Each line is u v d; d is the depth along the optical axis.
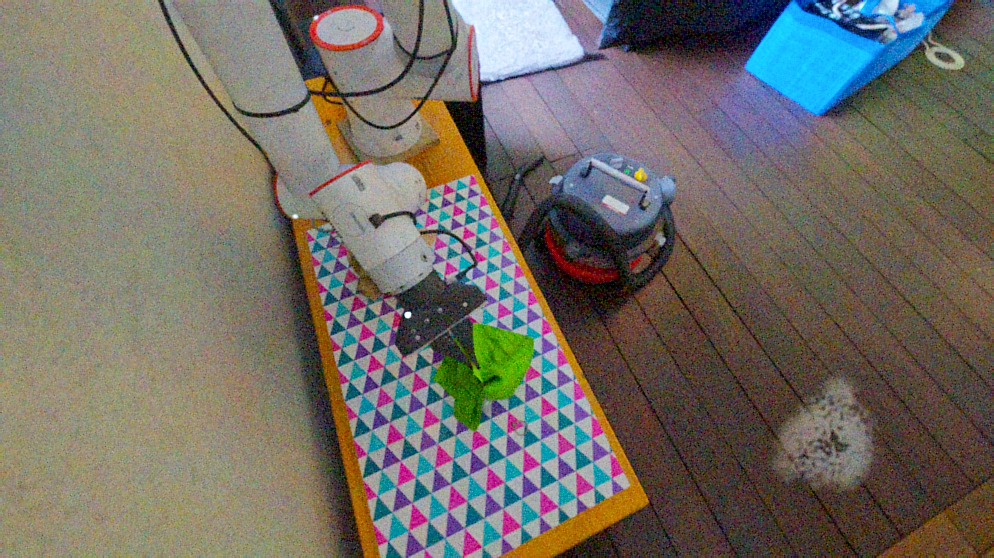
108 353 0.290
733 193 1.411
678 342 1.156
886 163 1.479
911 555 0.915
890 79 1.702
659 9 1.529
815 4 1.475
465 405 0.503
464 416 0.502
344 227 0.396
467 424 0.498
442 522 0.479
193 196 0.489
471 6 1.875
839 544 0.926
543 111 1.607
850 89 1.497
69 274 0.284
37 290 0.257
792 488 0.981
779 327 1.177
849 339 1.162
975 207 1.383
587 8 1.949
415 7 0.421
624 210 0.986
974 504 0.962
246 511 0.367
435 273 0.456
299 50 1.001
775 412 1.065
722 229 1.339
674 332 1.171
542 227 1.245
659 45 1.810
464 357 0.495
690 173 1.454
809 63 1.508
